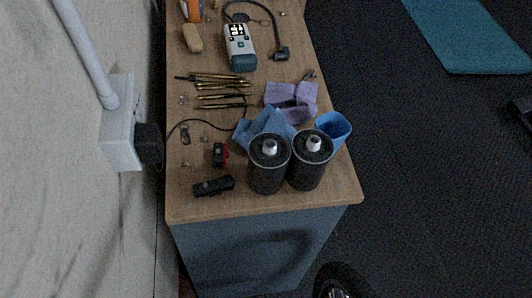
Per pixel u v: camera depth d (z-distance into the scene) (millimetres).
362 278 674
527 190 1772
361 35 2388
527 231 1644
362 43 2340
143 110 628
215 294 1240
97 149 494
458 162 1836
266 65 901
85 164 446
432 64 2271
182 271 1223
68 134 404
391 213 1633
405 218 1625
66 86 411
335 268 753
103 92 500
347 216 1604
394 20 2515
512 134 1978
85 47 436
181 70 863
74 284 390
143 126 547
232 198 675
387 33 2422
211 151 734
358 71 2180
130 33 780
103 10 592
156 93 1055
